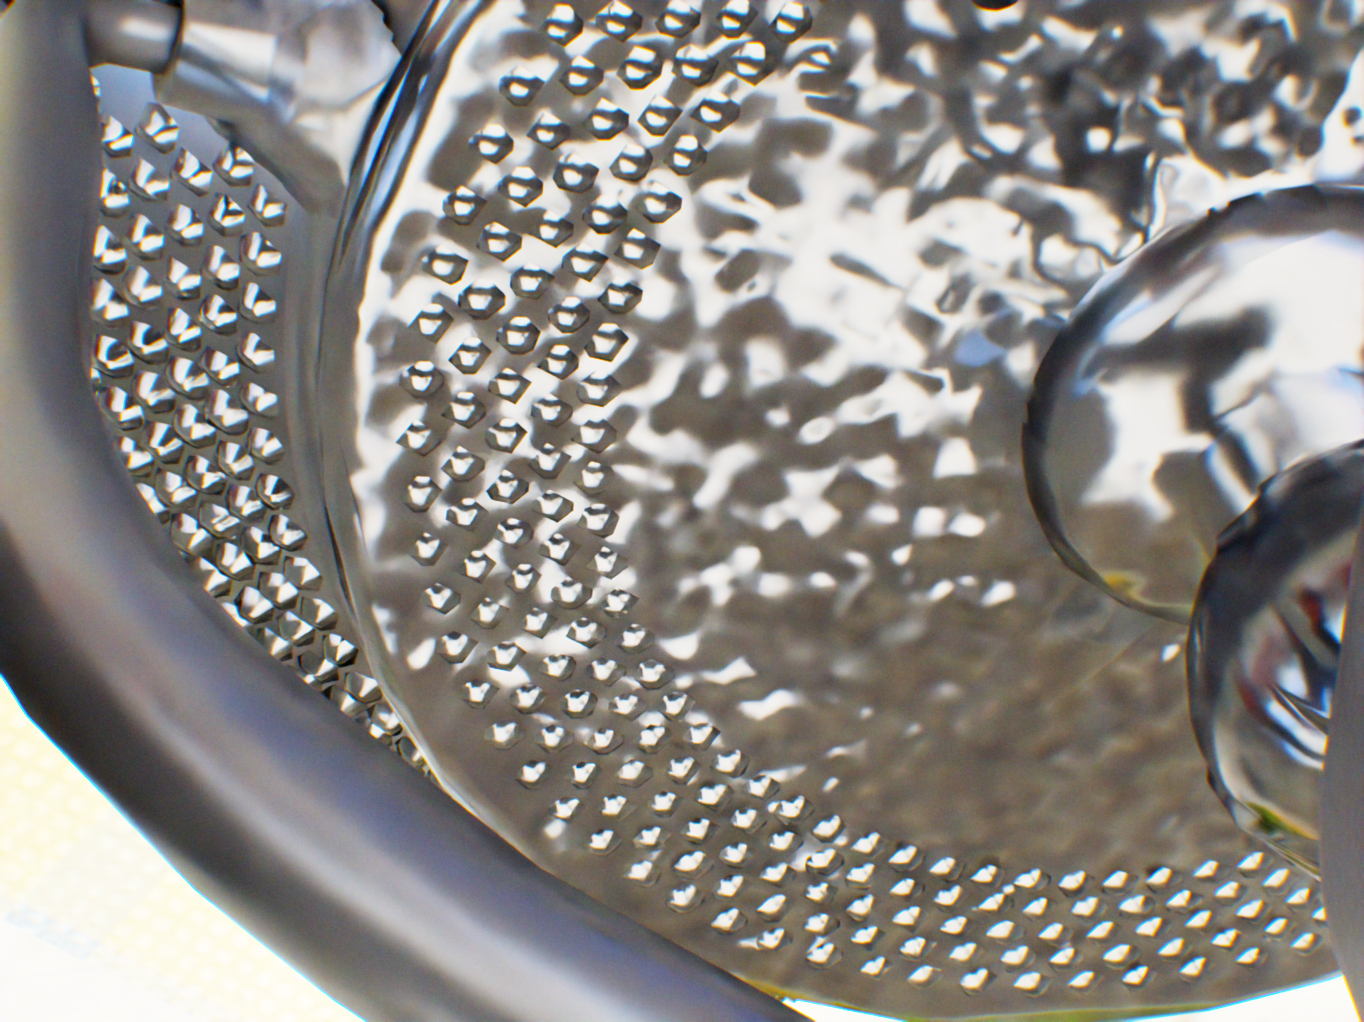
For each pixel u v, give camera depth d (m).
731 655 0.156
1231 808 0.138
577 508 0.150
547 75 0.138
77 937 0.253
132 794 0.105
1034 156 0.143
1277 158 0.145
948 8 0.139
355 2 0.142
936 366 0.148
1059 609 0.157
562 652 0.155
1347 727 0.125
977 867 0.168
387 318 0.143
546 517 0.150
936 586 0.155
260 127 0.143
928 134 0.142
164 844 0.105
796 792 0.162
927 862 0.167
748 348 0.146
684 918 0.167
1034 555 0.155
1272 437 0.143
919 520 0.153
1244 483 0.143
